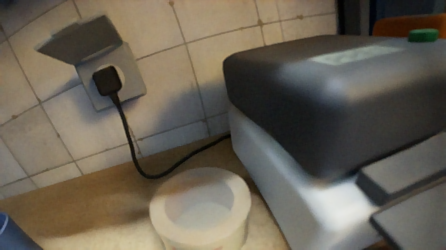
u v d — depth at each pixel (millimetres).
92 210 316
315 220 94
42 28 281
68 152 417
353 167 83
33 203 410
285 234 145
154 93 343
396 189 57
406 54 53
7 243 193
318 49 116
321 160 89
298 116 98
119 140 397
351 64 71
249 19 259
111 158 422
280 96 113
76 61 252
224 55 298
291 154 122
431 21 66
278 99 117
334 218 81
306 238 107
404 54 54
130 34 289
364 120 65
